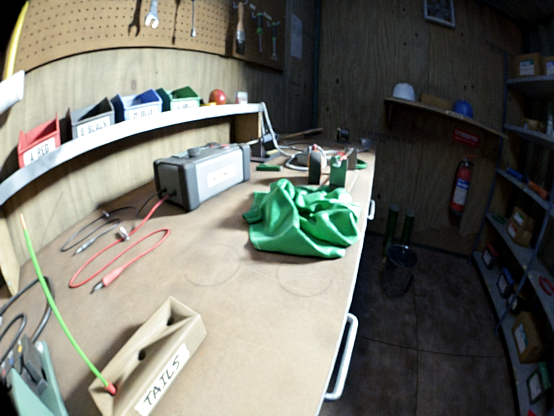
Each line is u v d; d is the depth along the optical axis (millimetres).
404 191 1821
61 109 209
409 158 1698
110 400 71
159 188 404
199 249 282
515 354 614
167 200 423
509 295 1038
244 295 219
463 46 1080
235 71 807
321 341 175
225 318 190
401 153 1715
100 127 261
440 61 1251
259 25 759
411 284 1495
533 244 895
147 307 183
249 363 153
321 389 136
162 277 226
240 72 840
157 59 448
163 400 108
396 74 1478
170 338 133
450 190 1612
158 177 394
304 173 601
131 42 330
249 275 246
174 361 126
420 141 1600
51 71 138
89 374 92
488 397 574
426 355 960
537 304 683
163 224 334
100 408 61
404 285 1336
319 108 1874
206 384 131
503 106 1073
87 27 181
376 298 1397
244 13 709
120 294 187
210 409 114
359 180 572
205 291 217
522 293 820
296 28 1225
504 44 812
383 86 1567
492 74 1026
